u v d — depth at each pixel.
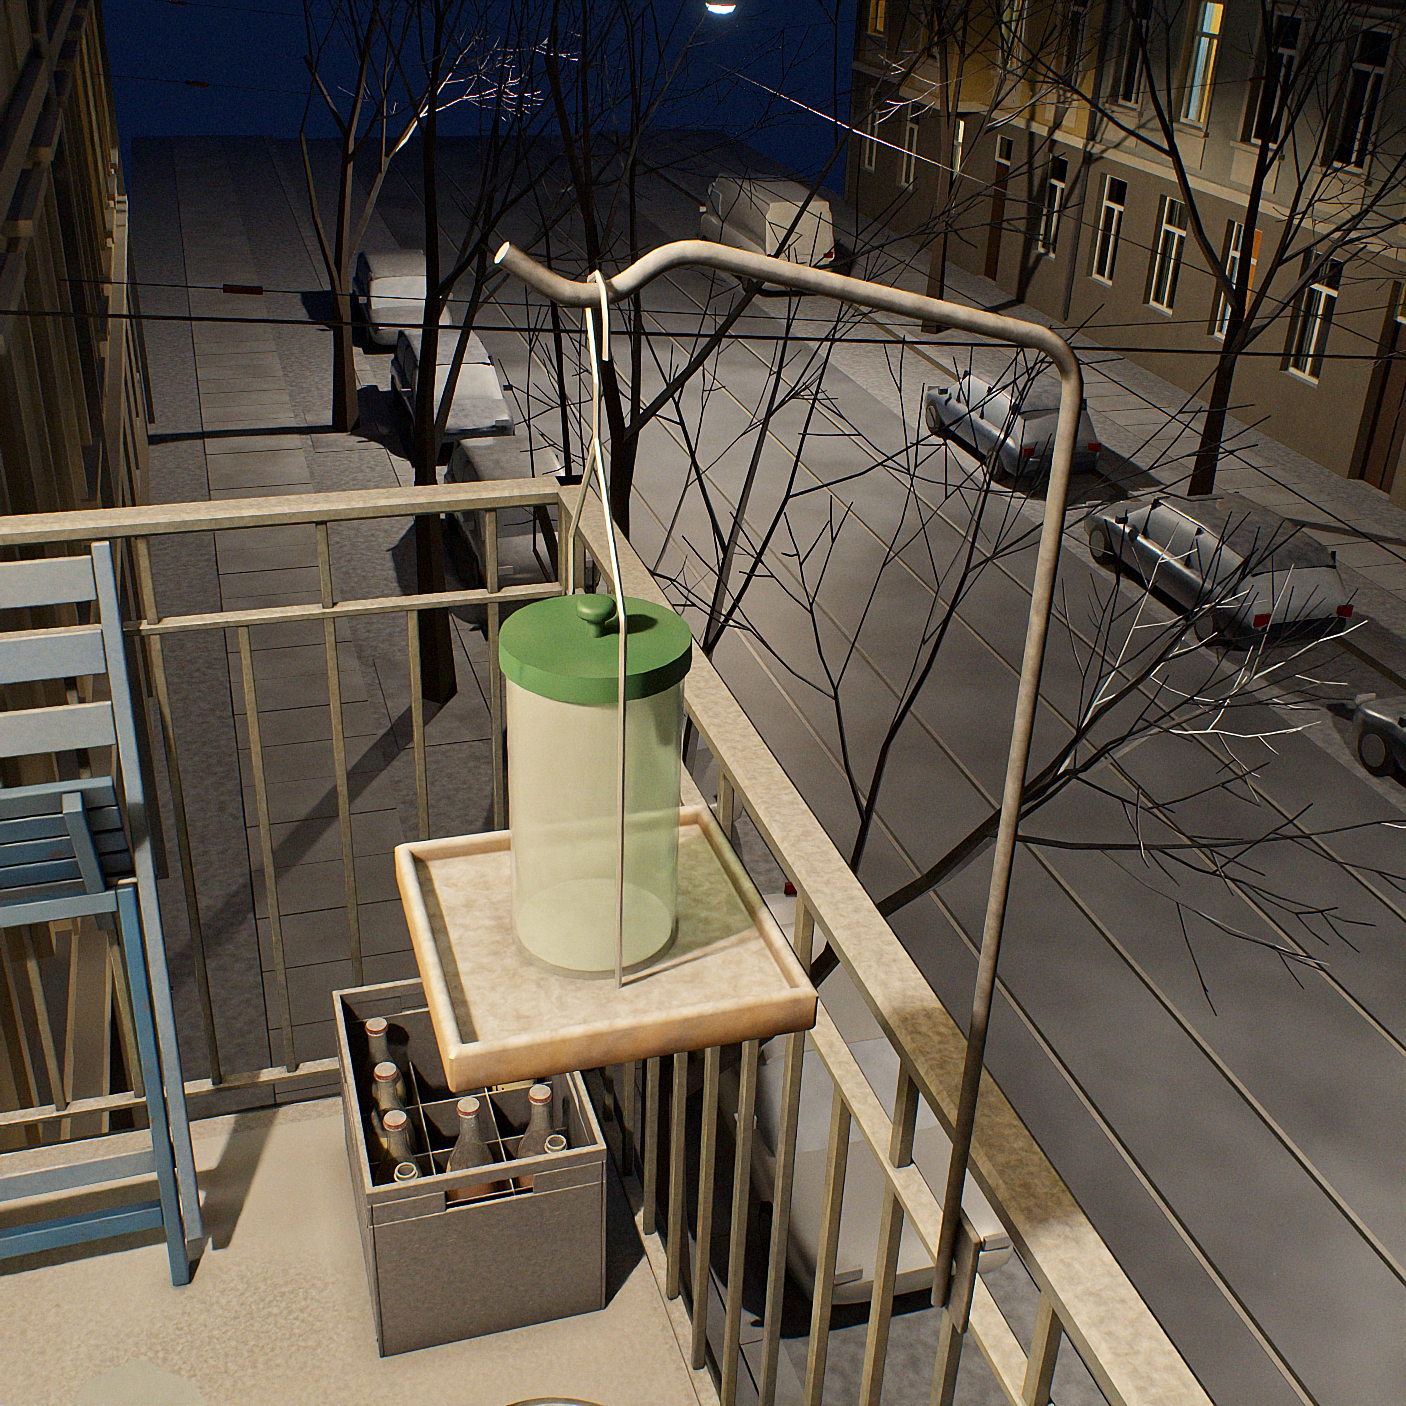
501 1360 2.083
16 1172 2.084
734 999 0.727
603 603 0.700
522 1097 2.335
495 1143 2.231
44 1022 2.237
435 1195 1.976
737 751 1.490
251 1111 2.474
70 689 2.025
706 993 0.745
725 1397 1.825
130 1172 2.125
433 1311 2.067
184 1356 2.072
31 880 1.994
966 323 0.687
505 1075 0.701
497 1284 2.079
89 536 1.926
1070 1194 1.013
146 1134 2.419
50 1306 2.134
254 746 2.136
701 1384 1.941
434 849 0.829
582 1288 2.128
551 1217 2.052
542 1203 2.036
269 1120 2.454
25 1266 2.191
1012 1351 1.085
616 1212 2.314
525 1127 2.363
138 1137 2.413
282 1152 2.396
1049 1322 1.007
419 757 2.217
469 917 0.791
